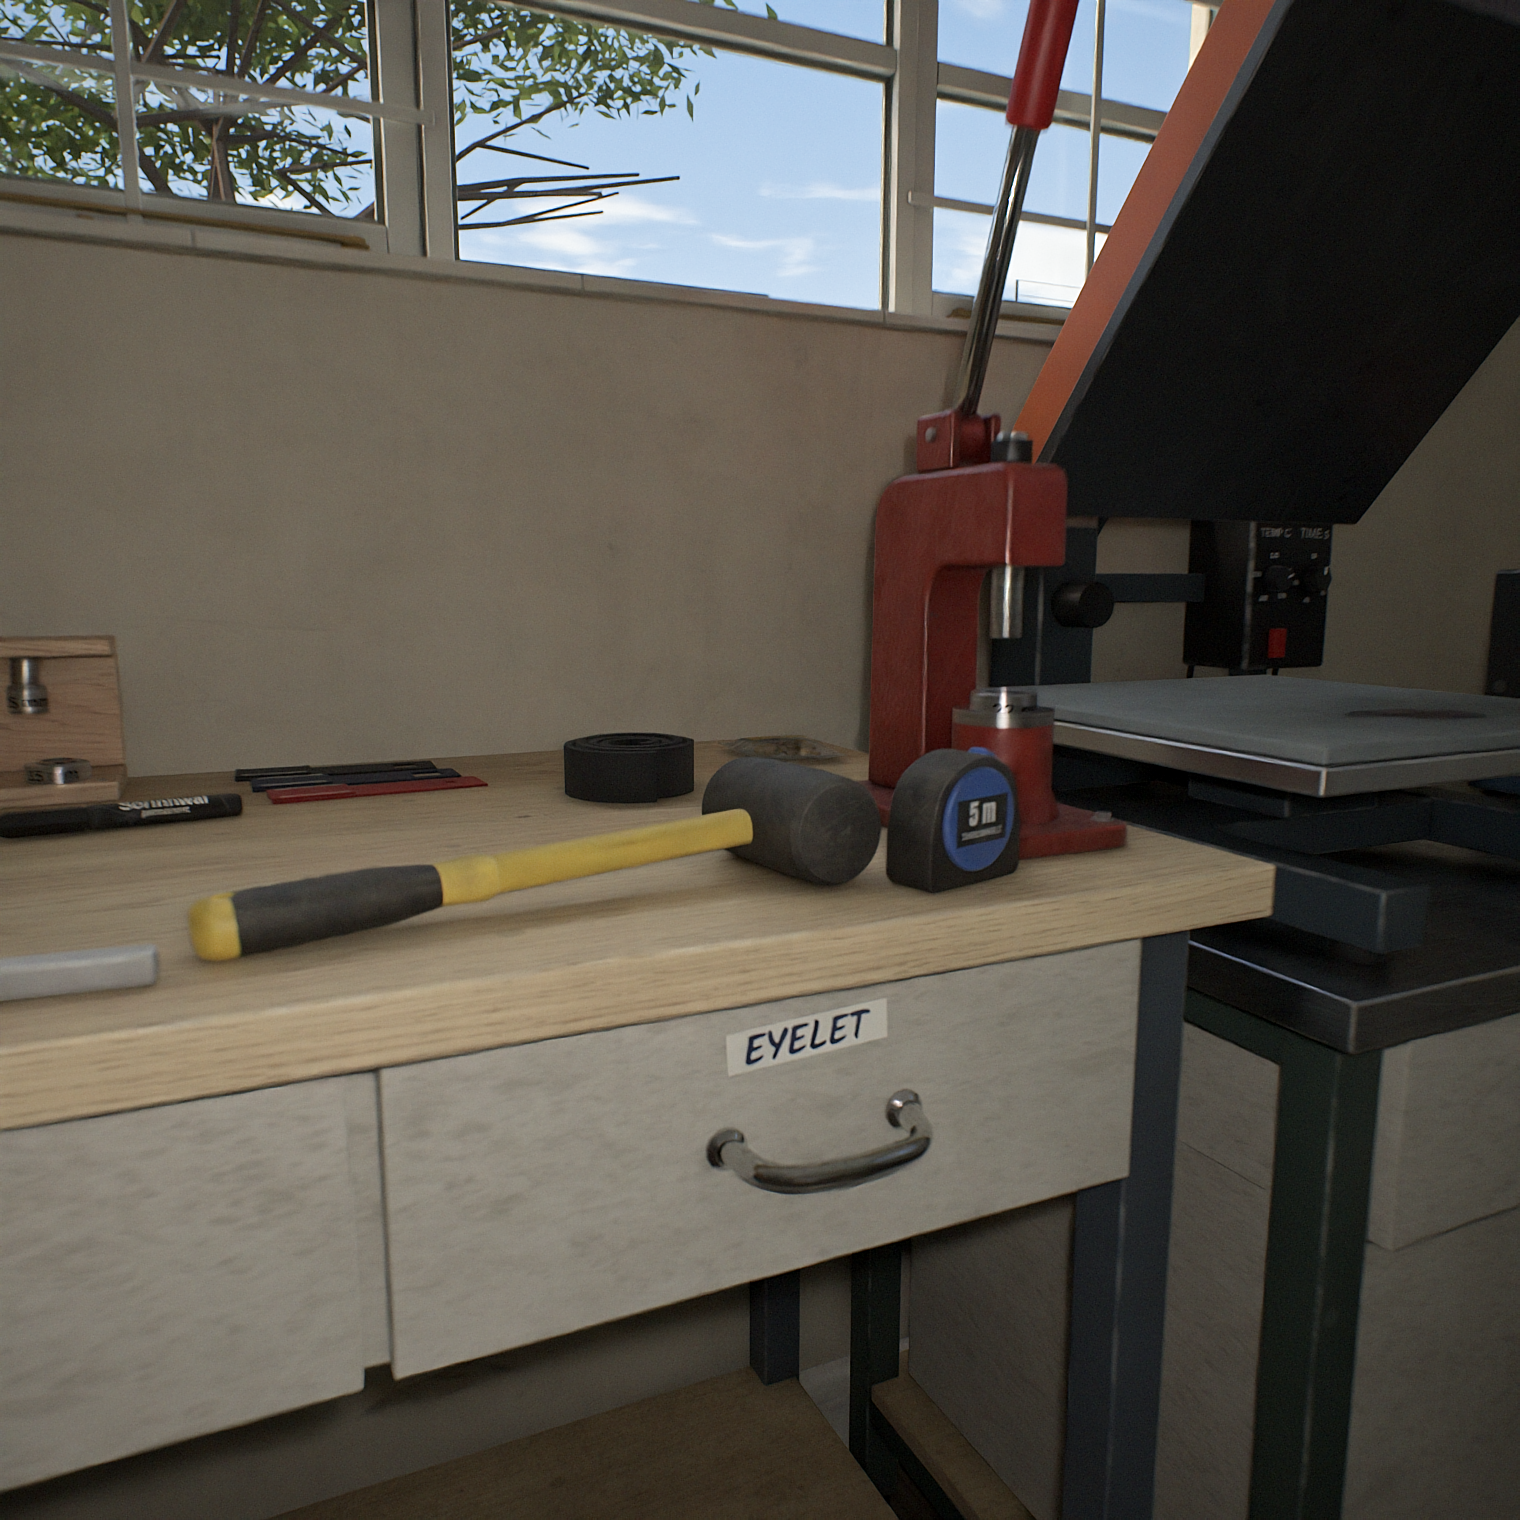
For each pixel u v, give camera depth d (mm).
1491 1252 780
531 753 1029
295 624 947
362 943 497
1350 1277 702
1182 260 764
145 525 892
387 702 987
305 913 481
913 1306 1223
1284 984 663
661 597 1079
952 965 552
